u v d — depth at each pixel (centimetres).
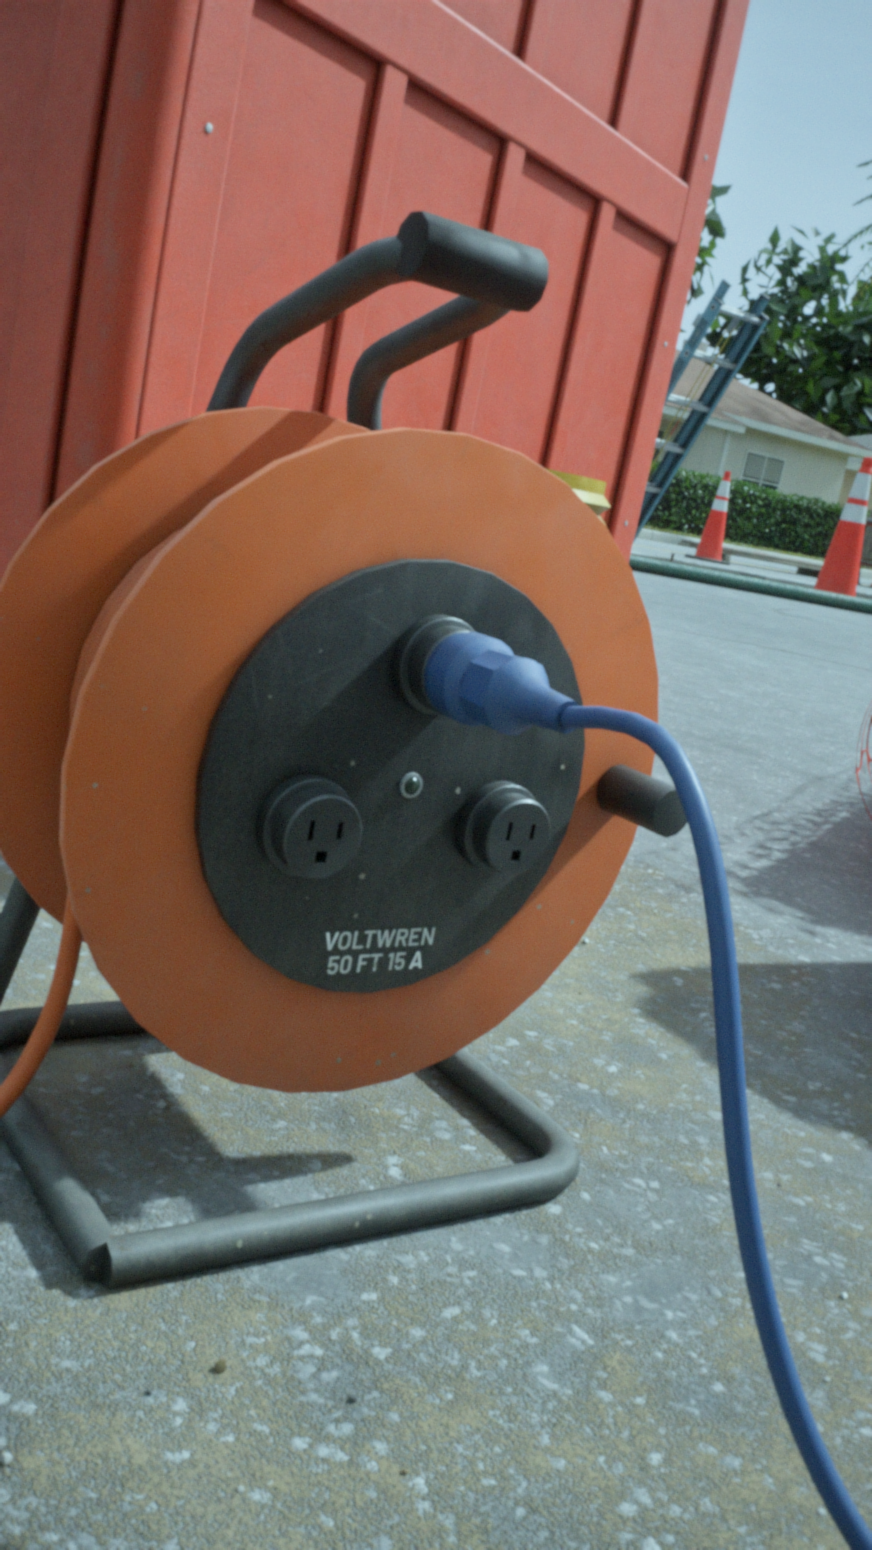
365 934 56.3
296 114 131.0
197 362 127.4
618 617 60.0
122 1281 49.3
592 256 183.6
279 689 50.7
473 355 165.9
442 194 153.8
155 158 116.7
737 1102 39.9
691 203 203.0
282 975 55.2
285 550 49.9
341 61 134.2
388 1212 55.8
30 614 58.0
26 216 124.7
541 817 57.4
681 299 209.0
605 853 63.8
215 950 53.1
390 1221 55.8
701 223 210.8
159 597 47.7
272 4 124.3
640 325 203.0
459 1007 61.3
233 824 51.2
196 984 53.0
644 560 779.2
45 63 122.1
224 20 118.3
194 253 123.2
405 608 52.8
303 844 51.0
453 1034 61.5
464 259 51.5
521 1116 66.3
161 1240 50.2
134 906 50.5
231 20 119.0
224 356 131.8
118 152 116.2
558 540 56.9
